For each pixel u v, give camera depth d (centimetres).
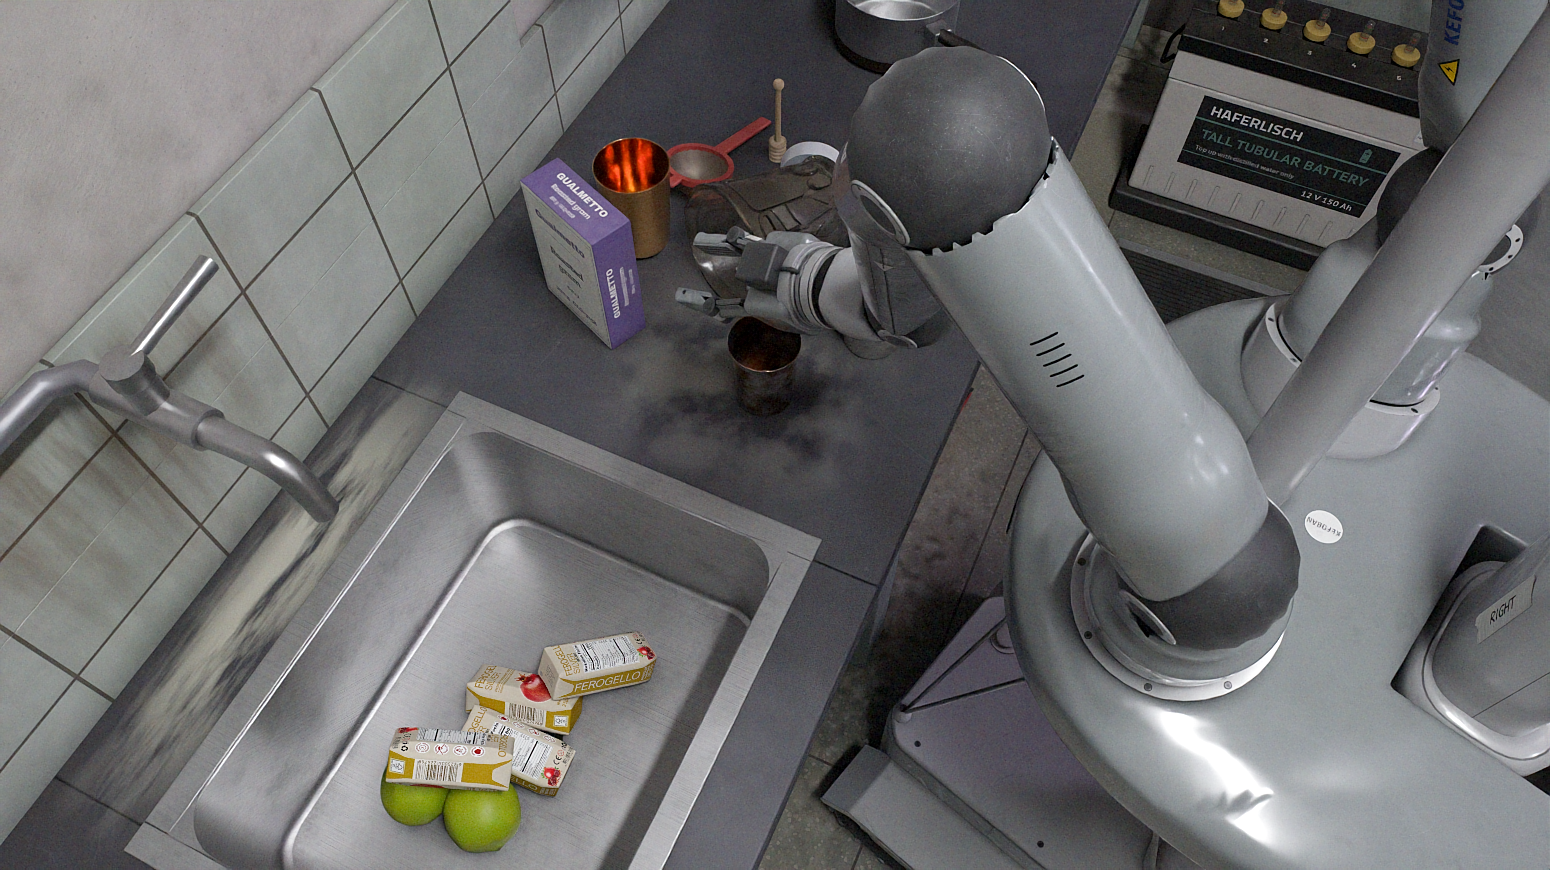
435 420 108.6
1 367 73.4
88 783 89.9
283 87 87.8
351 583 99.4
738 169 126.9
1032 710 156.5
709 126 130.6
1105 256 52.7
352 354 107.2
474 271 118.7
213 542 98.1
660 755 107.4
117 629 90.8
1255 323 100.4
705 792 89.8
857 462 106.3
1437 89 77.4
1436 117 79.2
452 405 109.2
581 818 104.2
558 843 103.0
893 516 103.2
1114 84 258.3
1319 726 80.9
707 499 103.7
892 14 140.9
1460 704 82.6
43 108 69.5
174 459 89.9
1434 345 86.0
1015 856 150.2
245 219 87.5
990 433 207.2
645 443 107.3
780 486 104.9
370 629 104.8
